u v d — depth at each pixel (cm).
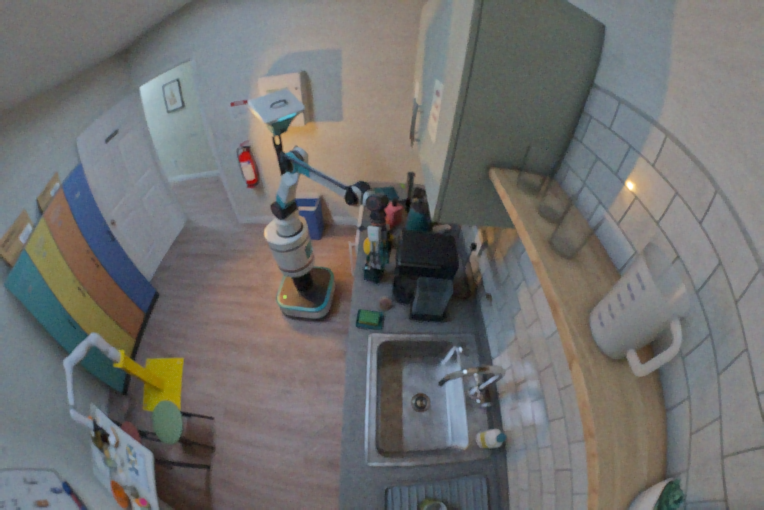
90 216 93.4
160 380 142.1
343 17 125.4
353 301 117.7
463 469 73.0
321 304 194.9
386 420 99.7
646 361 26.3
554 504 38.2
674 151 20.7
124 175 148.3
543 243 41.6
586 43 30.2
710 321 14.3
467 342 106.8
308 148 212.6
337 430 152.4
